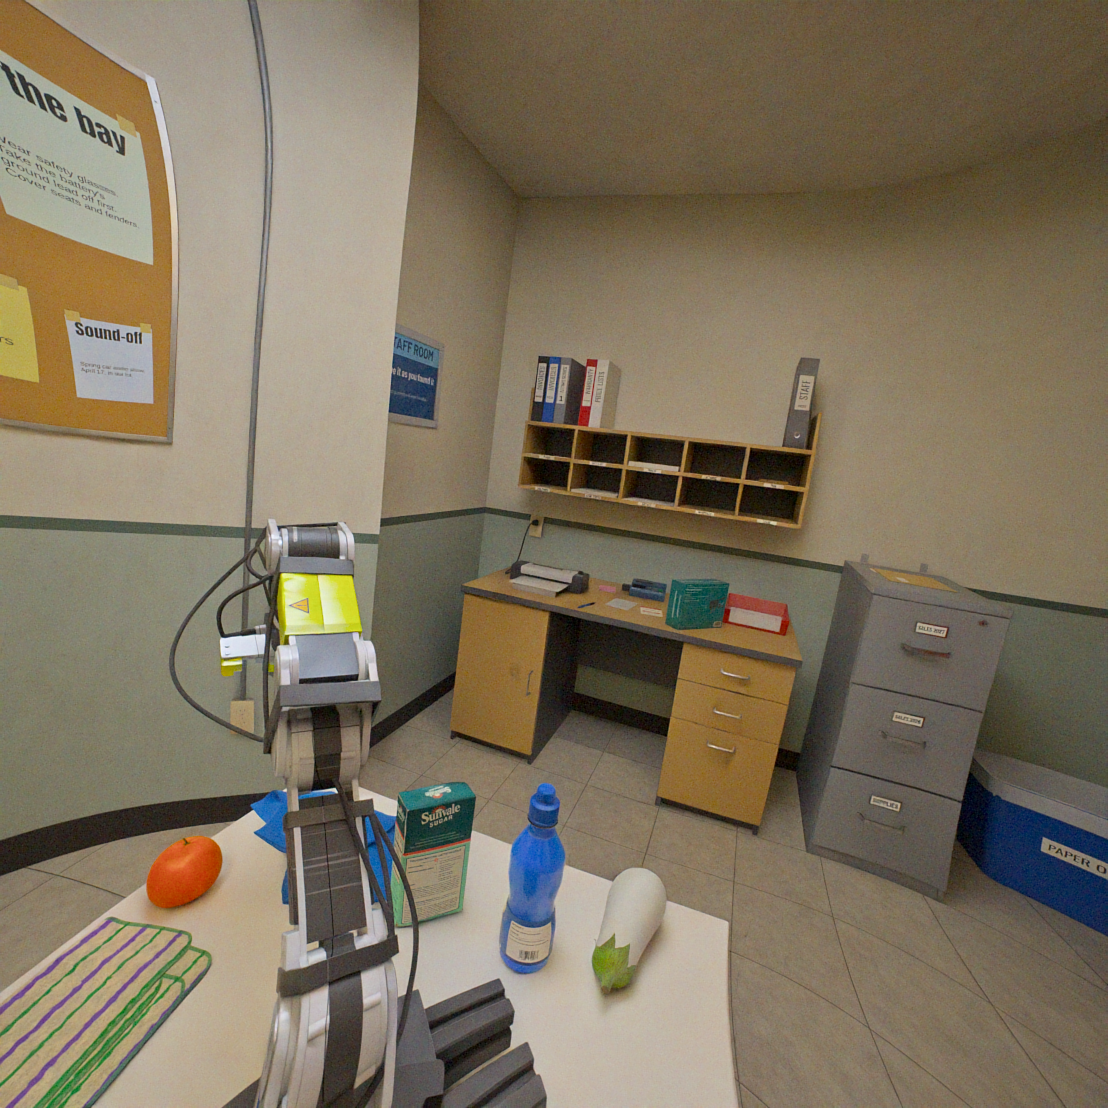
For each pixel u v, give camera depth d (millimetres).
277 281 1603
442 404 2486
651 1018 625
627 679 2909
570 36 1690
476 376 2732
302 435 1716
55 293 1418
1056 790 2206
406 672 2605
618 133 2121
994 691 2339
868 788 1949
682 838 2084
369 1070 401
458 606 2989
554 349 2847
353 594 551
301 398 1694
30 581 1519
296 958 417
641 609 2392
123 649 1636
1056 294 2155
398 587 2412
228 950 646
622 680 2919
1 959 1471
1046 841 2034
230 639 665
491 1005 573
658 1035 610
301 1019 386
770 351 2500
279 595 542
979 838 2137
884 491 2402
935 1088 1445
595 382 2505
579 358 2808
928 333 2276
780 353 2486
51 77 1384
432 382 2371
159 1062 569
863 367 2376
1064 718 2284
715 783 2158
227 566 1707
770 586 2613
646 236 2628
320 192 1597
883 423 2373
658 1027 617
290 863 453
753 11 1594
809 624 2571
